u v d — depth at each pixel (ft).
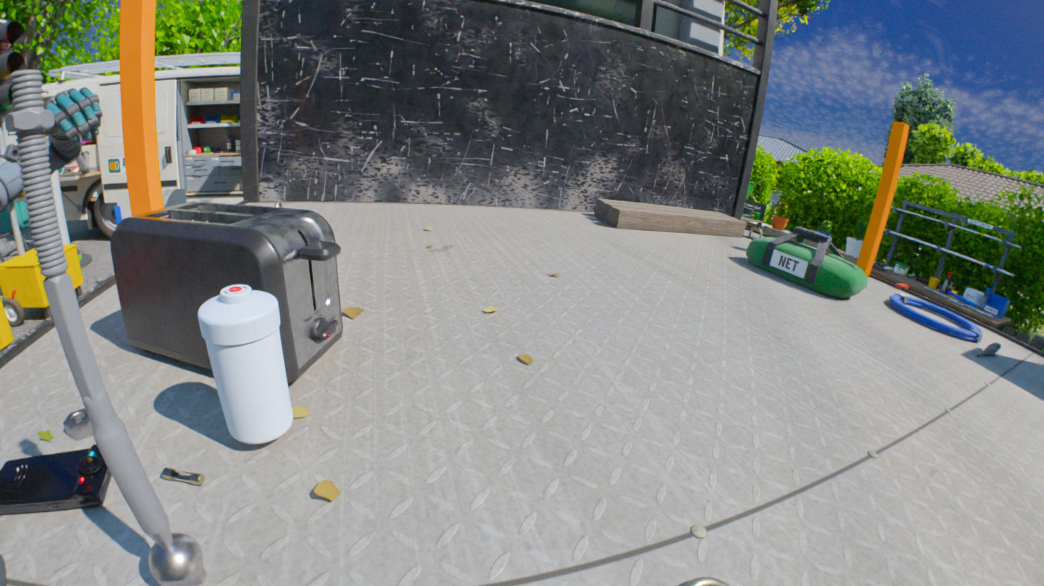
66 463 0.773
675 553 0.884
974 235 12.897
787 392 1.629
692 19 5.323
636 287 2.827
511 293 2.483
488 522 0.960
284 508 0.907
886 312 2.956
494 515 0.982
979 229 12.451
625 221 4.876
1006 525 0.776
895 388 1.686
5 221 12.821
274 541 0.813
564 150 5.428
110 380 1.215
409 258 2.956
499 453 1.205
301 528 0.863
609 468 1.172
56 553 0.594
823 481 1.100
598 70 5.090
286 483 0.984
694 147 5.902
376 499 0.987
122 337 1.497
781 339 2.189
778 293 3.087
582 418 1.400
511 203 5.539
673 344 2.016
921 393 1.638
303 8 3.932
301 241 1.338
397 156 4.919
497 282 2.644
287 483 0.984
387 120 4.715
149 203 2.129
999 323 5.235
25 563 0.537
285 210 1.467
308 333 1.408
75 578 0.565
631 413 1.445
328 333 1.464
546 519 0.982
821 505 1.003
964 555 0.725
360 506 0.957
